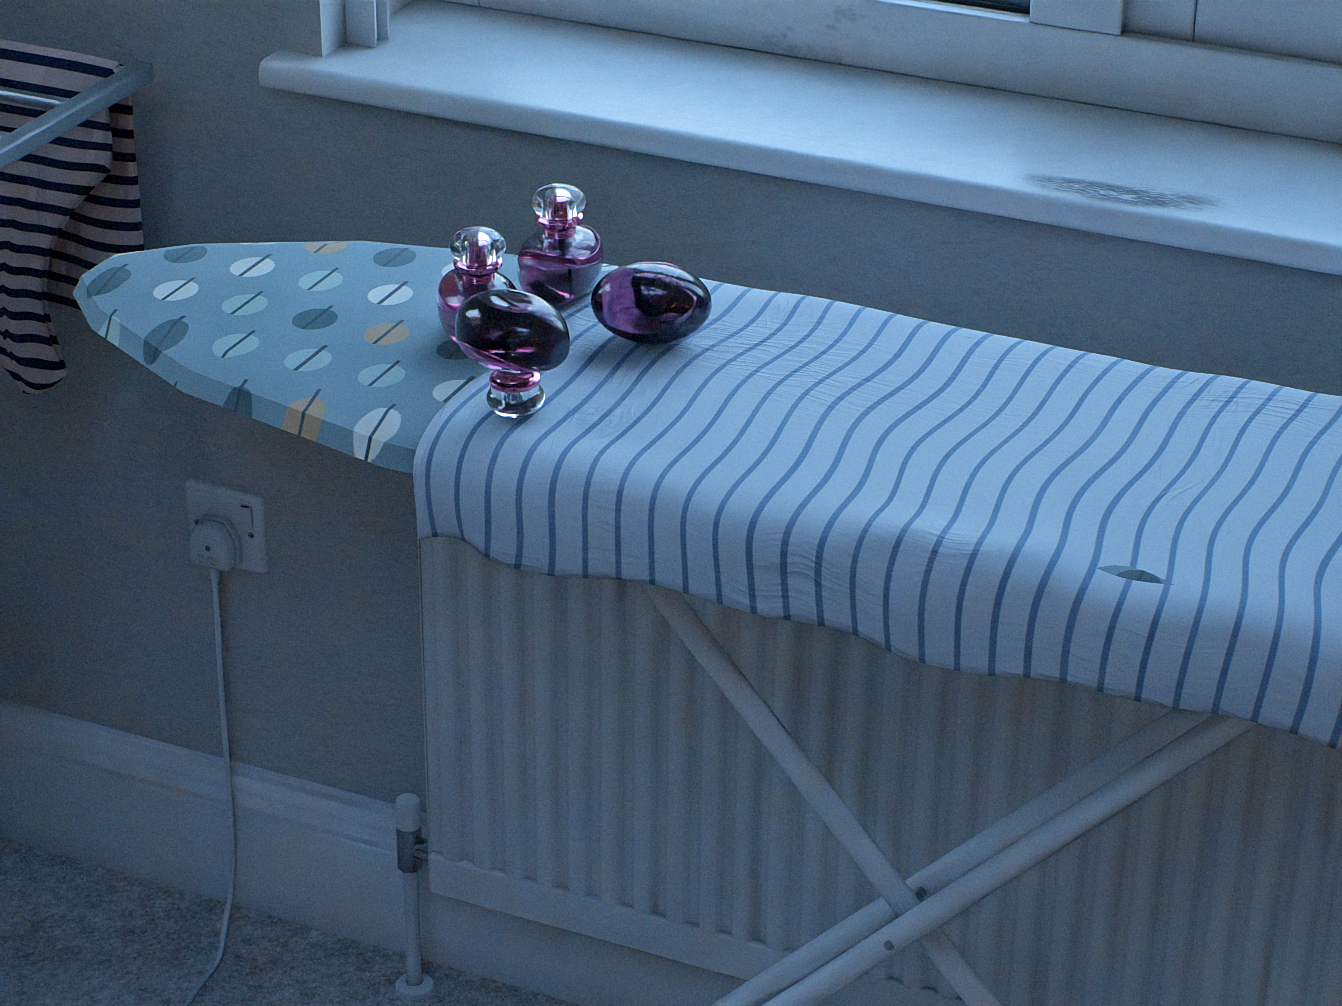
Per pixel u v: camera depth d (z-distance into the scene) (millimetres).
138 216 2603
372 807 2901
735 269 2461
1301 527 1914
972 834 2510
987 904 2532
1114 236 2306
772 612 1939
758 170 2369
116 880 3062
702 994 2817
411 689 2819
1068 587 1852
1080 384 2097
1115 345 2348
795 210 2412
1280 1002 2453
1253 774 2369
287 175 2606
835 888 2598
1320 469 1986
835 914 2609
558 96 2457
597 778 2655
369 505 2738
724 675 2201
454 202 2546
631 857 2681
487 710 2668
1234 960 2459
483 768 2700
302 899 2982
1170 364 2335
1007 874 2130
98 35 2623
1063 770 2444
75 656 2985
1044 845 2105
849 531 1908
